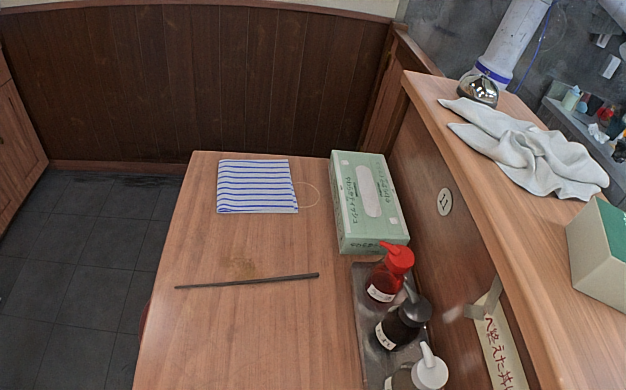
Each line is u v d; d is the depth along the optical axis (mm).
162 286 464
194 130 1570
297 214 607
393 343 409
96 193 1587
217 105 1478
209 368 394
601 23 1111
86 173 1675
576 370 218
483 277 361
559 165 400
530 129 473
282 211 605
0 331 989
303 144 1686
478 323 355
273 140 1655
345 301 496
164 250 509
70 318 1111
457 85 596
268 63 1343
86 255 1325
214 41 1245
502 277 307
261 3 1141
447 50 1321
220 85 1402
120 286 1260
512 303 287
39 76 1229
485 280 356
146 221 1520
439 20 1217
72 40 1140
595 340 239
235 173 652
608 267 246
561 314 257
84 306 1161
